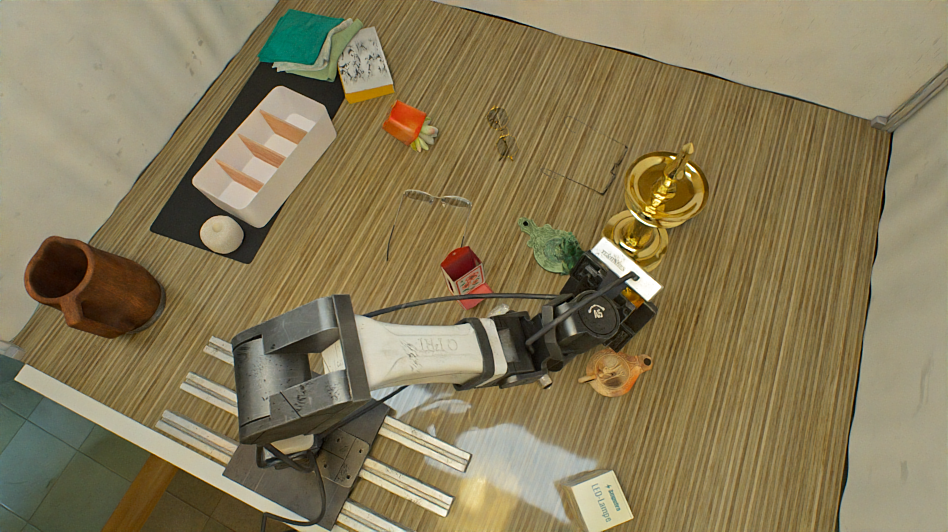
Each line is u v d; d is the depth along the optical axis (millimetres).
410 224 931
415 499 721
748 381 793
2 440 1694
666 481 742
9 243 817
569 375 810
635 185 718
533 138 994
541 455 764
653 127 991
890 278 802
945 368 627
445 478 758
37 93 780
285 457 483
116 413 822
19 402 1742
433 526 733
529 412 790
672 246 889
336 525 743
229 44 1093
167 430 775
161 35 940
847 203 907
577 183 949
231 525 1560
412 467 766
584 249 895
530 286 872
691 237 895
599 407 788
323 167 990
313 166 992
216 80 1187
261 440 409
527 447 770
